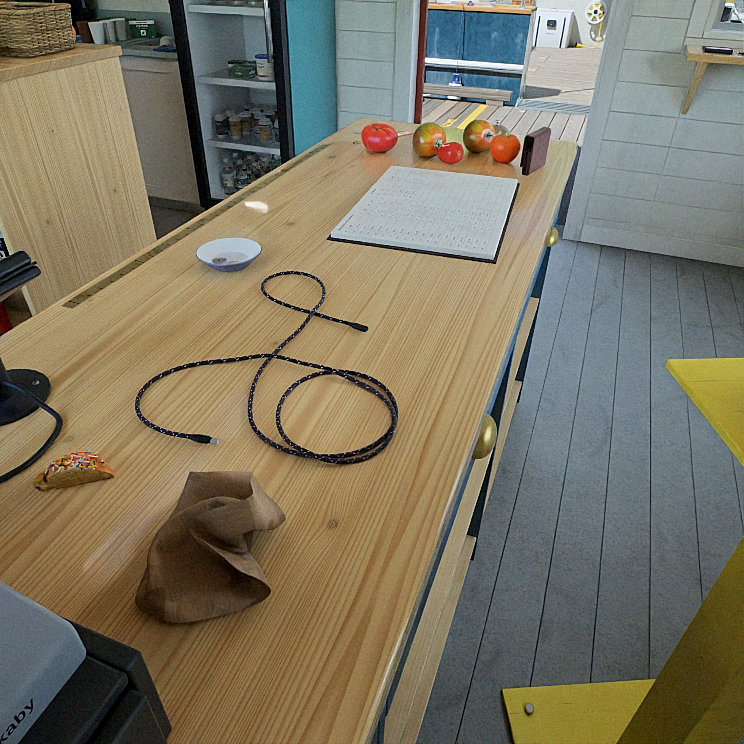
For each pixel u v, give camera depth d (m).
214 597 0.487
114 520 0.566
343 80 3.372
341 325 0.856
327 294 0.930
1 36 1.779
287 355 0.793
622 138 3.026
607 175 3.149
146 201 2.330
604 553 1.660
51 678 0.323
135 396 0.719
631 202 3.180
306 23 2.898
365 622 0.486
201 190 3.354
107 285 0.943
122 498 0.589
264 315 0.876
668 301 2.834
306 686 0.443
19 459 0.630
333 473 0.620
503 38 6.089
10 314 2.463
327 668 0.454
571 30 9.755
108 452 0.640
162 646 0.466
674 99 2.851
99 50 1.943
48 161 1.869
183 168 3.443
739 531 1.727
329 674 0.451
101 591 0.505
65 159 1.928
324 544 0.548
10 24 1.742
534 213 1.218
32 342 0.810
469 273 0.995
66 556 0.532
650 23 2.720
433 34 6.303
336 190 1.311
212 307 0.893
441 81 6.536
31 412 0.690
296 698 0.436
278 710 0.429
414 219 1.145
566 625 1.483
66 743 0.310
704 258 3.192
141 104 3.306
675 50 2.743
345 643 0.471
